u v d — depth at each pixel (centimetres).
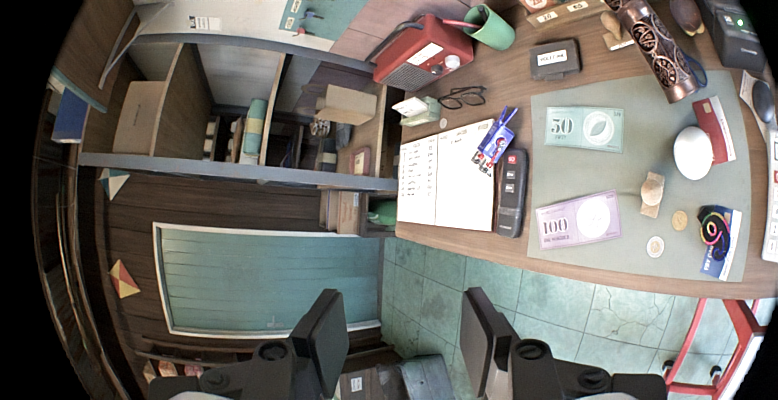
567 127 33.9
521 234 40.8
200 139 90.6
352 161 91.1
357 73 83.6
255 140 61.3
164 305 118.5
